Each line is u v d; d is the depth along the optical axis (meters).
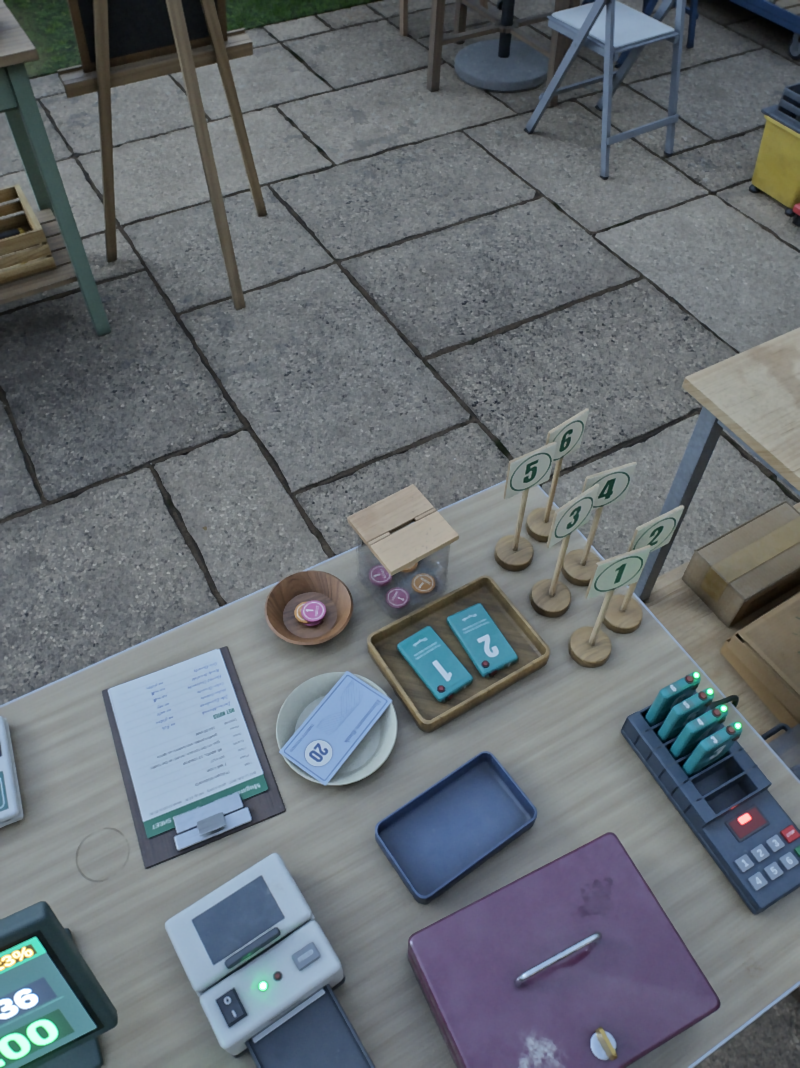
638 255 2.964
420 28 4.176
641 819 0.979
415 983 0.872
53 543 2.166
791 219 3.049
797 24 3.851
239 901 0.840
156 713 1.056
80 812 0.982
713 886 0.932
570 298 2.807
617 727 1.051
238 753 1.024
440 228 3.068
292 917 0.832
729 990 0.867
